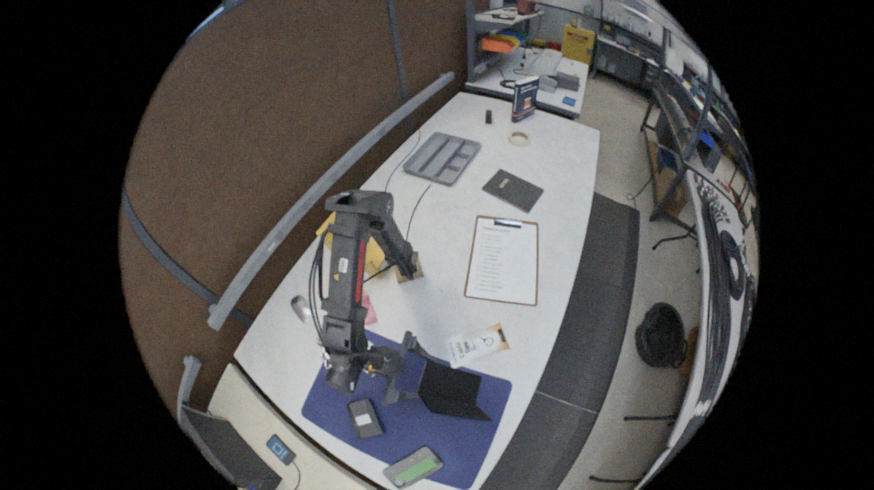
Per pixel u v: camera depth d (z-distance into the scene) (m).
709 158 1.189
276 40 0.513
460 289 0.807
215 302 0.647
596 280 1.662
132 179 0.235
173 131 0.353
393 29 0.892
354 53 0.809
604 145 2.530
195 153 0.458
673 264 1.647
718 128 0.887
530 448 1.109
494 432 0.559
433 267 0.856
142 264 0.339
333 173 0.924
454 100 1.480
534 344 0.691
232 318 0.739
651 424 0.993
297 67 0.639
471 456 0.524
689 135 1.156
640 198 2.067
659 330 1.372
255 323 0.764
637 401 1.136
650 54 2.866
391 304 0.792
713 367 0.532
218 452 0.286
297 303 0.783
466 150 1.178
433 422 0.587
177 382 0.449
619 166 2.326
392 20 0.856
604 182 2.198
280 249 0.889
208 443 0.280
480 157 1.148
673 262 1.657
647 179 2.211
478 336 0.703
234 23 0.337
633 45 2.985
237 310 0.749
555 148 1.169
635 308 1.507
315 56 0.674
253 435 0.525
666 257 1.693
